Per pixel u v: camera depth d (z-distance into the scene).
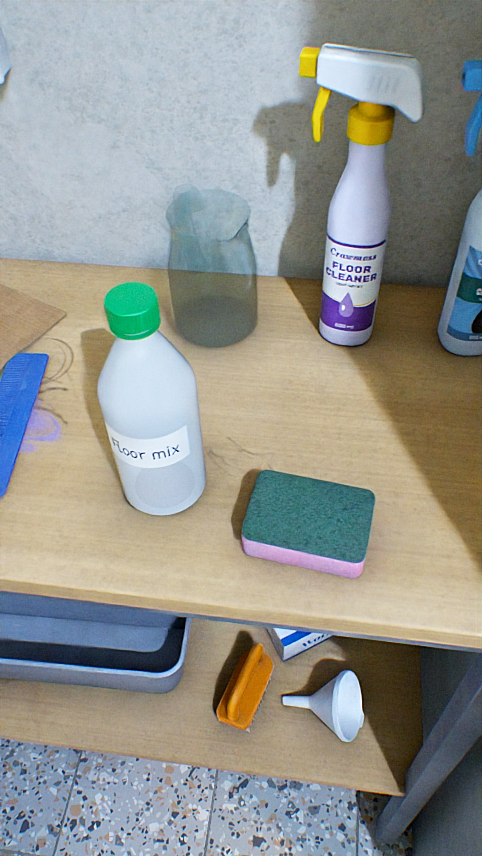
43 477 0.598
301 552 0.519
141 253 0.794
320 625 0.522
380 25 0.579
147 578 0.534
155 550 0.549
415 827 1.131
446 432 0.620
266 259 0.776
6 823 1.182
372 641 1.046
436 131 0.641
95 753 1.251
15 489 0.591
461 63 0.593
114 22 0.607
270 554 0.532
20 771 1.234
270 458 0.606
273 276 0.771
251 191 0.714
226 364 0.683
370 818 1.174
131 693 1.004
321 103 0.537
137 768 1.233
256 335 0.709
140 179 0.721
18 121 0.690
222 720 0.943
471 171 0.665
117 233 0.777
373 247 0.602
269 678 0.982
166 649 1.042
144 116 0.668
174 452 0.508
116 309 0.431
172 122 0.669
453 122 0.632
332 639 1.049
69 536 0.559
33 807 1.197
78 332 0.718
